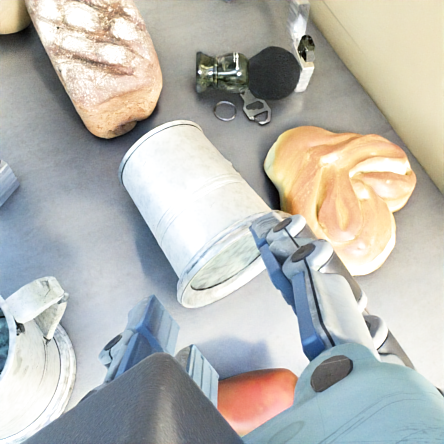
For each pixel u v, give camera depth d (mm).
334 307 102
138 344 158
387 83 498
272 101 500
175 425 53
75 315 383
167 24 530
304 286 111
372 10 478
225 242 311
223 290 401
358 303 124
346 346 79
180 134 371
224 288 401
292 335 396
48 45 394
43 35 397
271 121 488
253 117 482
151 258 411
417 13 429
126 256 409
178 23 532
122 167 379
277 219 178
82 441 54
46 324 320
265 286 412
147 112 437
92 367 368
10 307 270
